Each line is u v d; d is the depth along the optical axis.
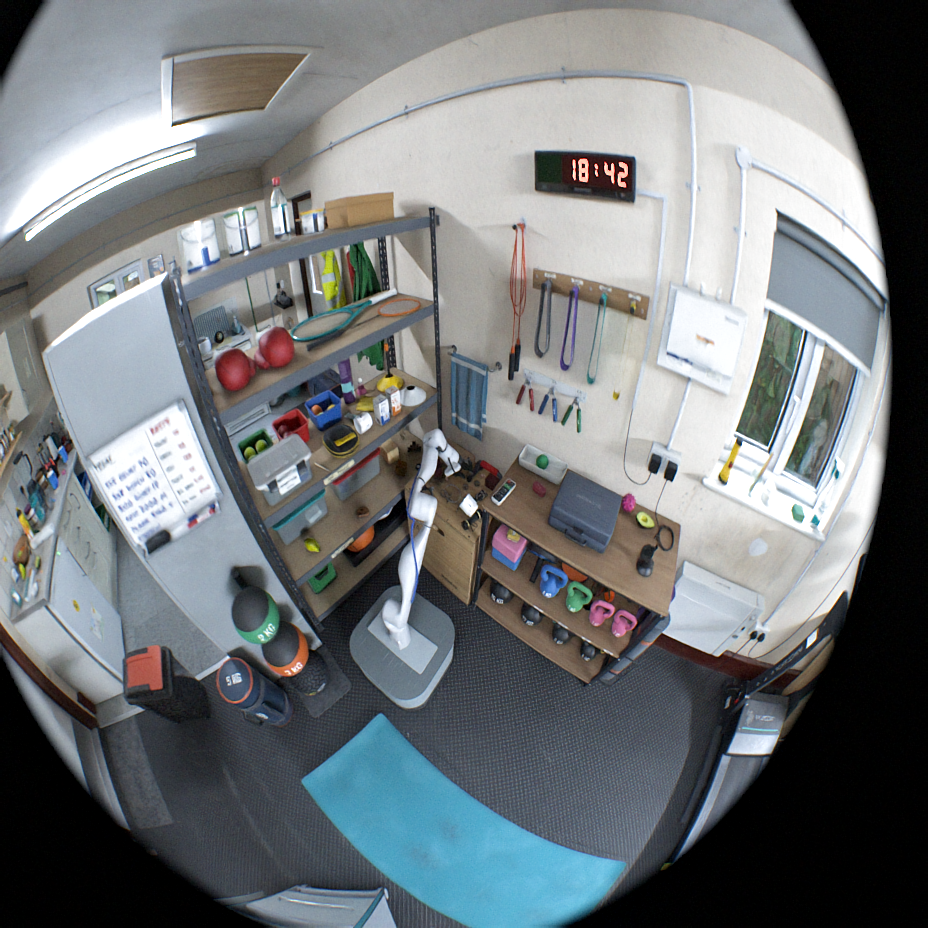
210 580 0.825
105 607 0.924
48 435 1.077
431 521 1.101
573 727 0.840
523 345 1.310
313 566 1.324
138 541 0.589
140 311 0.549
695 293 0.651
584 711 0.890
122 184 1.296
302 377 1.077
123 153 0.908
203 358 2.613
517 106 0.943
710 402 0.713
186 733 0.682
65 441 1.339
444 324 1.643
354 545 1.683
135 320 0.542
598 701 0.904
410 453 1.982
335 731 0.970
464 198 1.285
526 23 0.753
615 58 0.598
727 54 0.263
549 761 0.730
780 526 0.430
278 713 0.859
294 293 3.227
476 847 0.417
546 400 1.259
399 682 1.020
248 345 3.021
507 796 0.632
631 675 0.938
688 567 0.815
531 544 1.243
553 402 1.231
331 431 1.417
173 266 2.456
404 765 0.833
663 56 0.465
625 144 0.712
